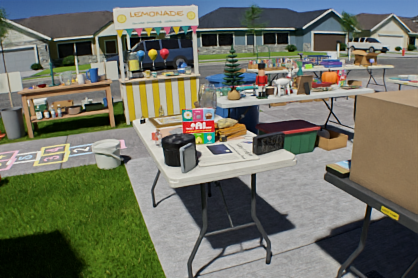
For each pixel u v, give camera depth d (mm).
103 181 3067
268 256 1791
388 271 1644
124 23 4756
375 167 1095
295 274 1708
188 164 1386
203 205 1543
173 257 1918
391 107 988
